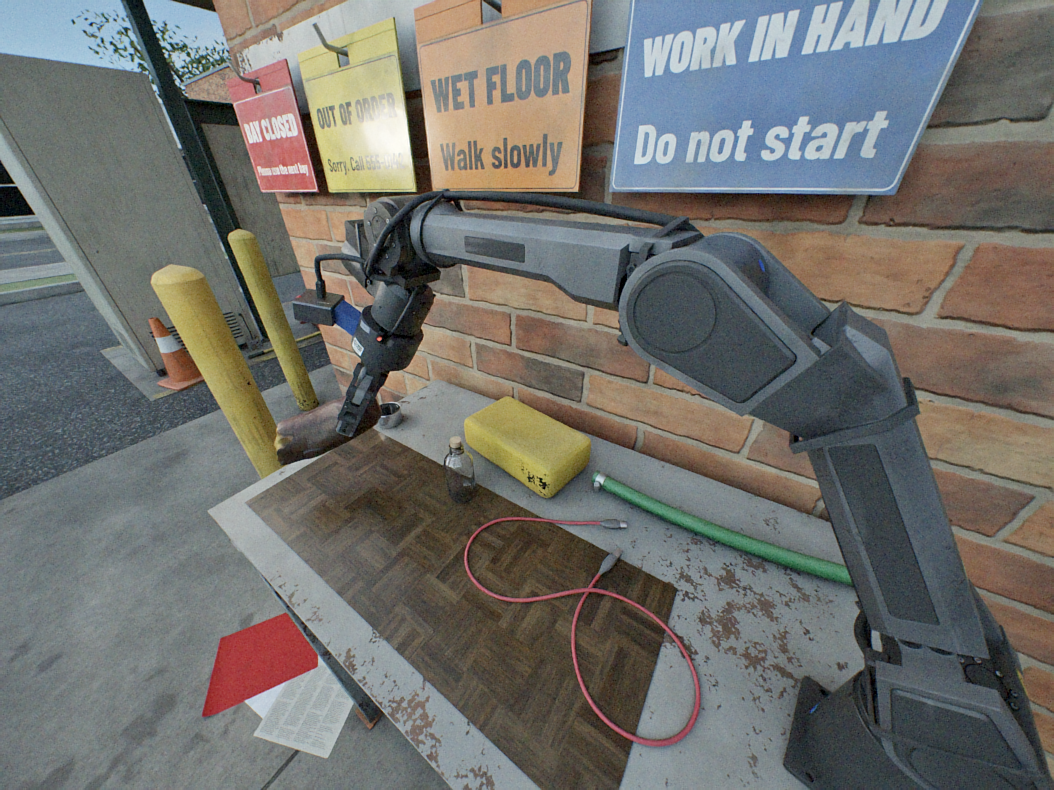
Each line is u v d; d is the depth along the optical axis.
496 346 0.678
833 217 0.340
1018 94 0.254
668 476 0.529
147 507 1.502
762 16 0.280
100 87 1.929
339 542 0.438
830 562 0.382
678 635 0.344
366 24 0.521
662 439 0.563
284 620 1.104
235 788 0.791
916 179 0.300
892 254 0.329
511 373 0.688
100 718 0.897
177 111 2.271
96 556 1.301
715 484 0.513
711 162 0.339
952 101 0.272
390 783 0.798
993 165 0.274
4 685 0.956
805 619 0.354
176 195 2.309
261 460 1.199
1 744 0.851
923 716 0.174
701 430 0.519
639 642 0.338
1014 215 0.279
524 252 0.237
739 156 0.326
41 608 1.137
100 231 2.084
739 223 0.384
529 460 0.481
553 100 0.393
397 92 0.500
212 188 2.525
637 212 0.217
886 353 0.147
